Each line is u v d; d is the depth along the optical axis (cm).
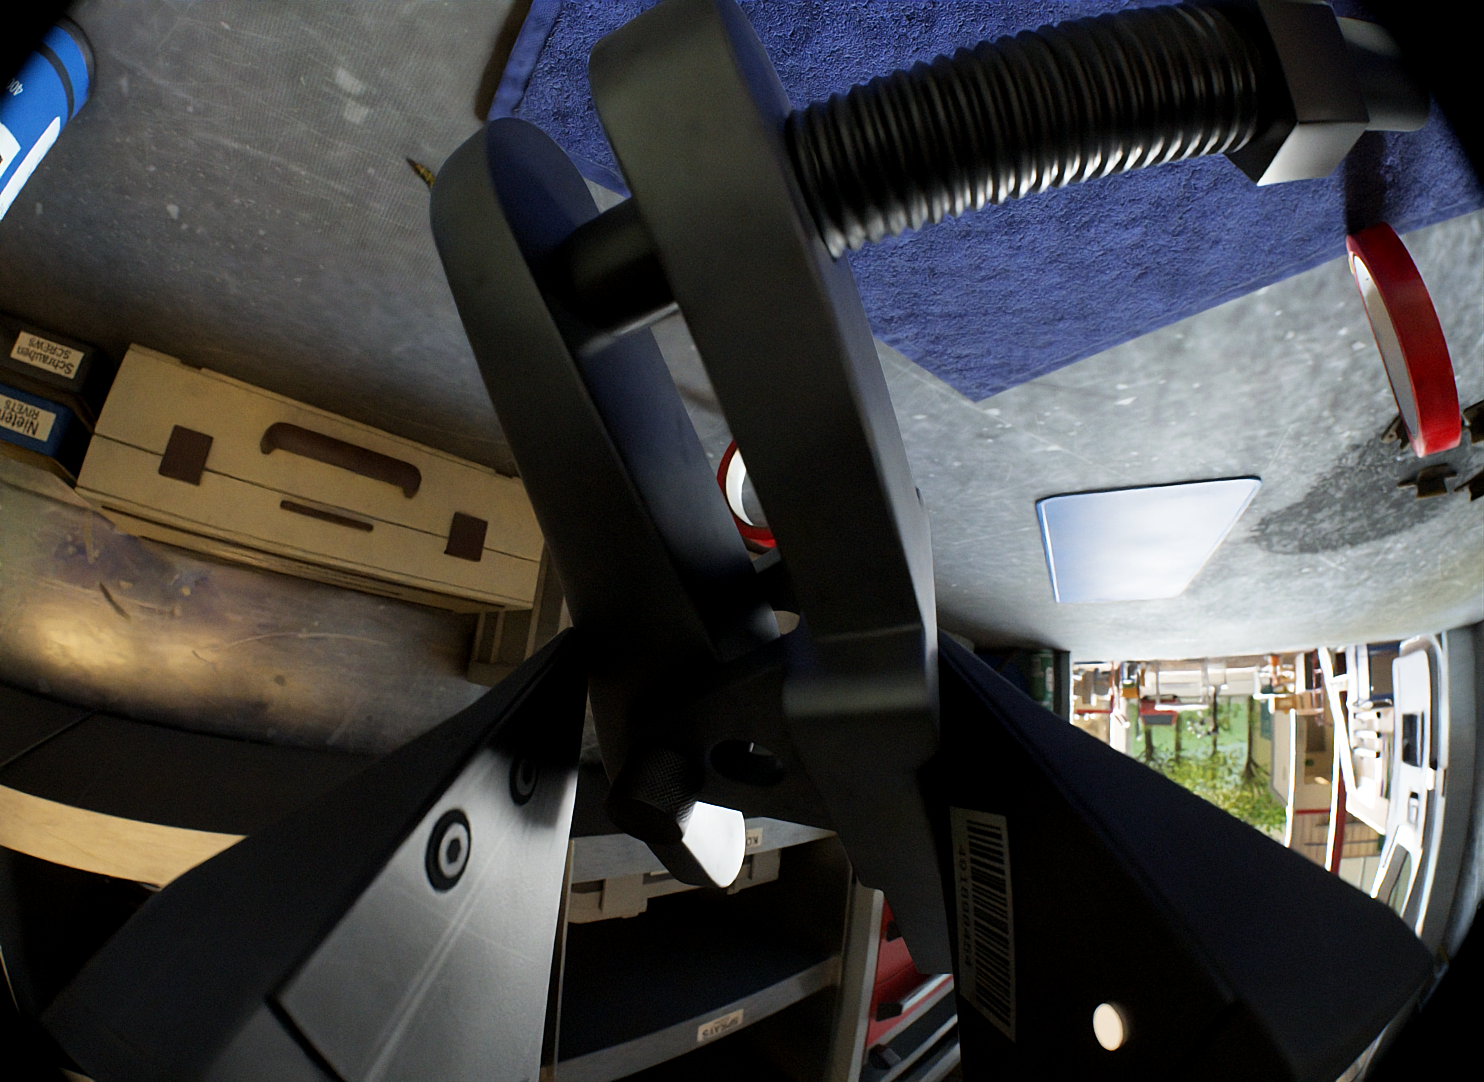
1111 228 17.8
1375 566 48.8
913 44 12.9
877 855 7.4
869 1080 63.4
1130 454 35.8
